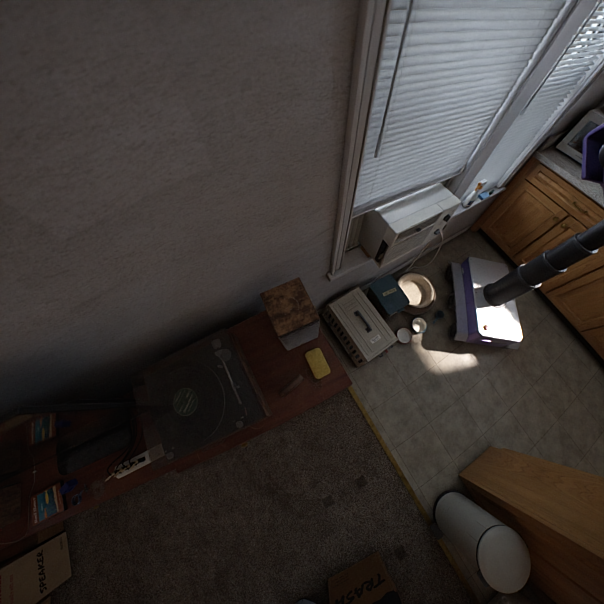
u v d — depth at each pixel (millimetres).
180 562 1041
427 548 1024
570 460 1135
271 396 807
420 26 372
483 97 636
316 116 441
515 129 921
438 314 1673
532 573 810
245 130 400
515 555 690
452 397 1401
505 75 583
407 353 1564
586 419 1230
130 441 859
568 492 678
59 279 429
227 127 378
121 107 271
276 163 502
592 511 570
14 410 366
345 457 1293
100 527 1114
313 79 370
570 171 1110
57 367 664
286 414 776
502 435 1256
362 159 600
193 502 1194
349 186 679
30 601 787
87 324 588
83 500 752
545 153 1195
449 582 936
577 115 1089
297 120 431
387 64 419
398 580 967
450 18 377
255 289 958
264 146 450
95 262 451
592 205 1072
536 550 727
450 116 649
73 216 351
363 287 1730
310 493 1209
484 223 1839
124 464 798
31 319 461
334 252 995
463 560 975
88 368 774
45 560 926
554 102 870
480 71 532
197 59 270
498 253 1898
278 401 798
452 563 973
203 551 1069
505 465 1013
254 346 893
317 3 271
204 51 266
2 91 193
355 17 305
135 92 266
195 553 1063
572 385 1341
